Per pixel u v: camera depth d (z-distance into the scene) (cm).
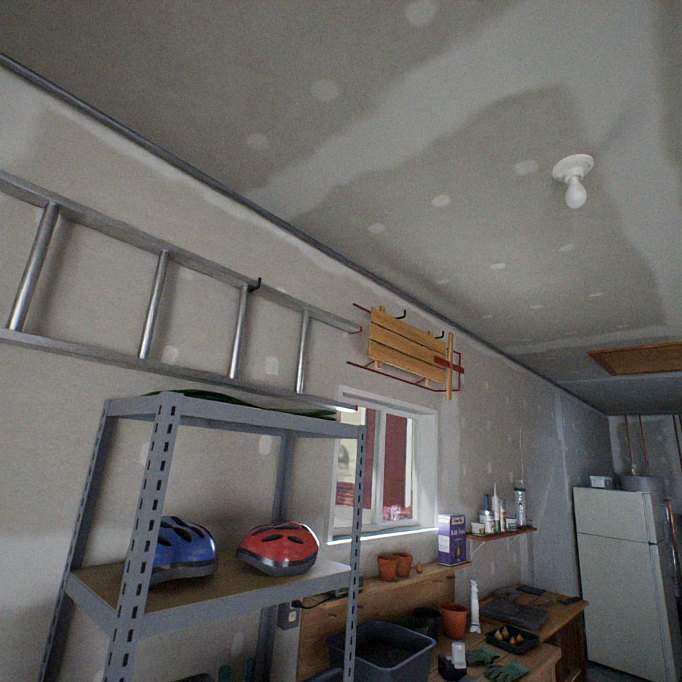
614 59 95.0
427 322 255.3
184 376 124.5
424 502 235.7
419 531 211.2
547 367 371.9
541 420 391.8
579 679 259.1
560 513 391.3
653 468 580.1
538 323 264.9
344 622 164.8
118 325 119.3
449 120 114.9
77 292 112.6
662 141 116.8
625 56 94.1
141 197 130.1
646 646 354.1
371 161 132.8
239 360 148.5
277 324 164.3
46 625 97.4
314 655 151.4
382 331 196.4
